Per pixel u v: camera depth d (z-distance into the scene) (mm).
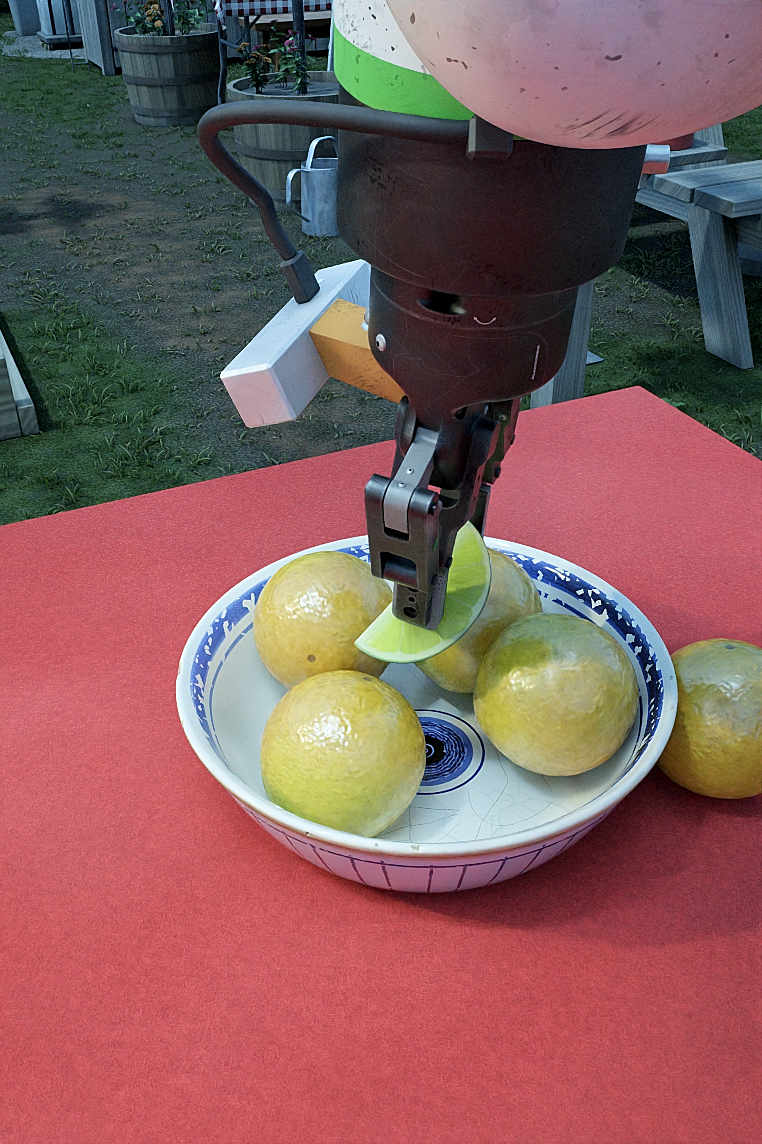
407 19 169
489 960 459
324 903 486
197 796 543
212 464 2385
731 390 2667
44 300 3305
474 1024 434
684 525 753
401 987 449
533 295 335
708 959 458
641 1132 396
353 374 417
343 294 433
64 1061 423
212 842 517
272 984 451
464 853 420
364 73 305
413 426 388
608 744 487
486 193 310
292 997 446
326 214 3771
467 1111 404
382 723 472
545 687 478
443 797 523
